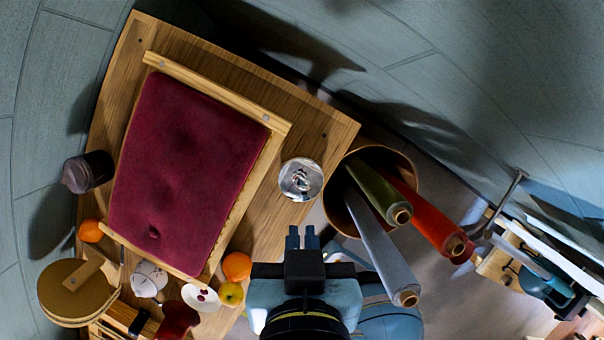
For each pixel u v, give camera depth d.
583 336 2.236
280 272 0.193
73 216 0.542
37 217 0.390
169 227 0.460
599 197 0.212
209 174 0.431
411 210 0.518
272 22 0.511
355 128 0.480
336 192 1.357
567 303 0.645
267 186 0.512
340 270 0.195
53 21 0.251
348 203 0.915
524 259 0.431
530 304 1.781
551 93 0.156
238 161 0.429
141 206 0.447
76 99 0.401
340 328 0.138
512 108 0.239
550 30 0.103
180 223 0.459
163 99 0.397
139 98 0.403
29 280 0.388
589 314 2.128
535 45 0.127
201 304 0.600
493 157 0.482
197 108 0.403
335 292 0.170
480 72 0.225
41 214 0.403
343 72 0.647
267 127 0.461
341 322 0.155
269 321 0.154
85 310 0.412
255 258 0.562
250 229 0.540
